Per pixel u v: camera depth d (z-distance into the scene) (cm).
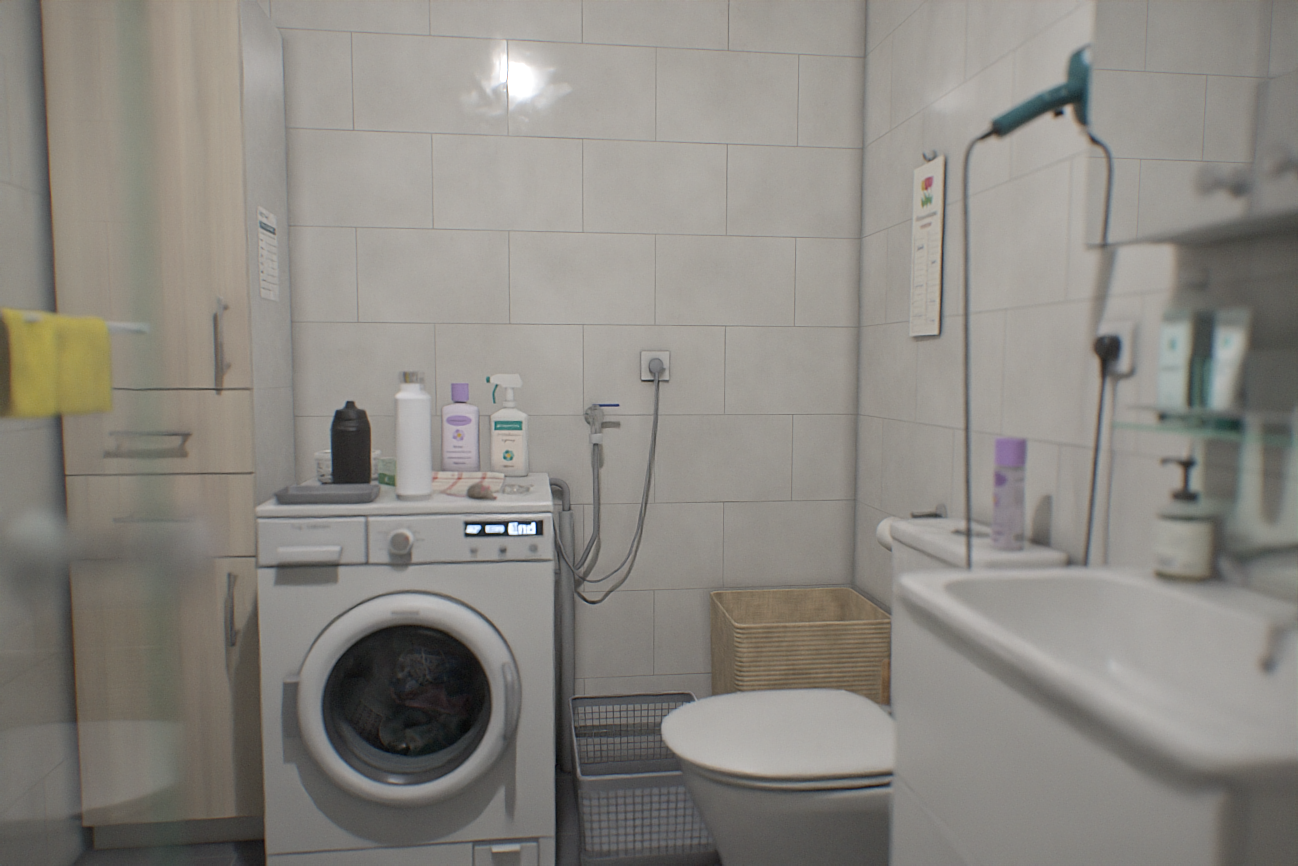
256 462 203.2
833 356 254.0
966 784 104.8
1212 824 66.9
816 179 249.2
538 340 242.9
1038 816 89.9
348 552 181.3
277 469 220.0
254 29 204.2
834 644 222.3
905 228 222.1
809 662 221.8
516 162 238.3
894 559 185.2
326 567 181.4
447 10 232.8
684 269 246.5
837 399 255.2
